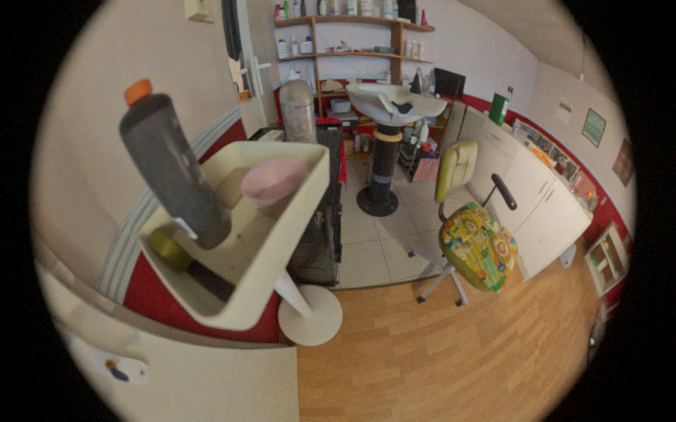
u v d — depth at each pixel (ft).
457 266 1.934
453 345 2.013
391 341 2.363
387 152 3.540
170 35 0.491
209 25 0.891
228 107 1.736
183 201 0.478
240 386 0.693
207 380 0.460
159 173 0.369
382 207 4.612
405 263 3.508
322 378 1.940
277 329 2.452
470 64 4.157
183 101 0.935
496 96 3.104
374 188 4.386
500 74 4.072
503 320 1.963
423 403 1.281
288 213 0.571
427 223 4.237
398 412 1.255
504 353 1.386
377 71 4.834
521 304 2.005
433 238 3.885
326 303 2.655
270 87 3.178
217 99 1.464
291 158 0.925
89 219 0.222
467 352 1.799
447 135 5.718
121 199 0.456
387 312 2.790
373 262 3.608
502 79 4.224
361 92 2.207
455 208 4.526
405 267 3.439
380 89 3.276
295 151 0.965
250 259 0.650
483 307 2.377
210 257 0.649
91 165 0.229
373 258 3.678
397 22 3.018
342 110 5.179
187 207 0.499
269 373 1.194
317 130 1.972
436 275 3.183
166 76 0.656
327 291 2.850
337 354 2.280
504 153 3.153
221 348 0.738
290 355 1.968
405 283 3.171
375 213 4.526
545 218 1.919
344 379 1.913
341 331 2.603
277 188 0.949
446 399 1.189
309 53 3.761
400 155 6.078
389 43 4.055
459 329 2.217
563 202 1.358
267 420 0.671
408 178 5.643
